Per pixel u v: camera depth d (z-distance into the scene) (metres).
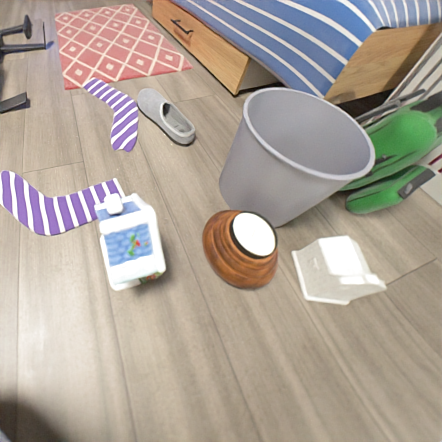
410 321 0.345
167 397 0.325
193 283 0.451
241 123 0.484
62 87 1.008
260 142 0.407
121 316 0.420
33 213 0.586
